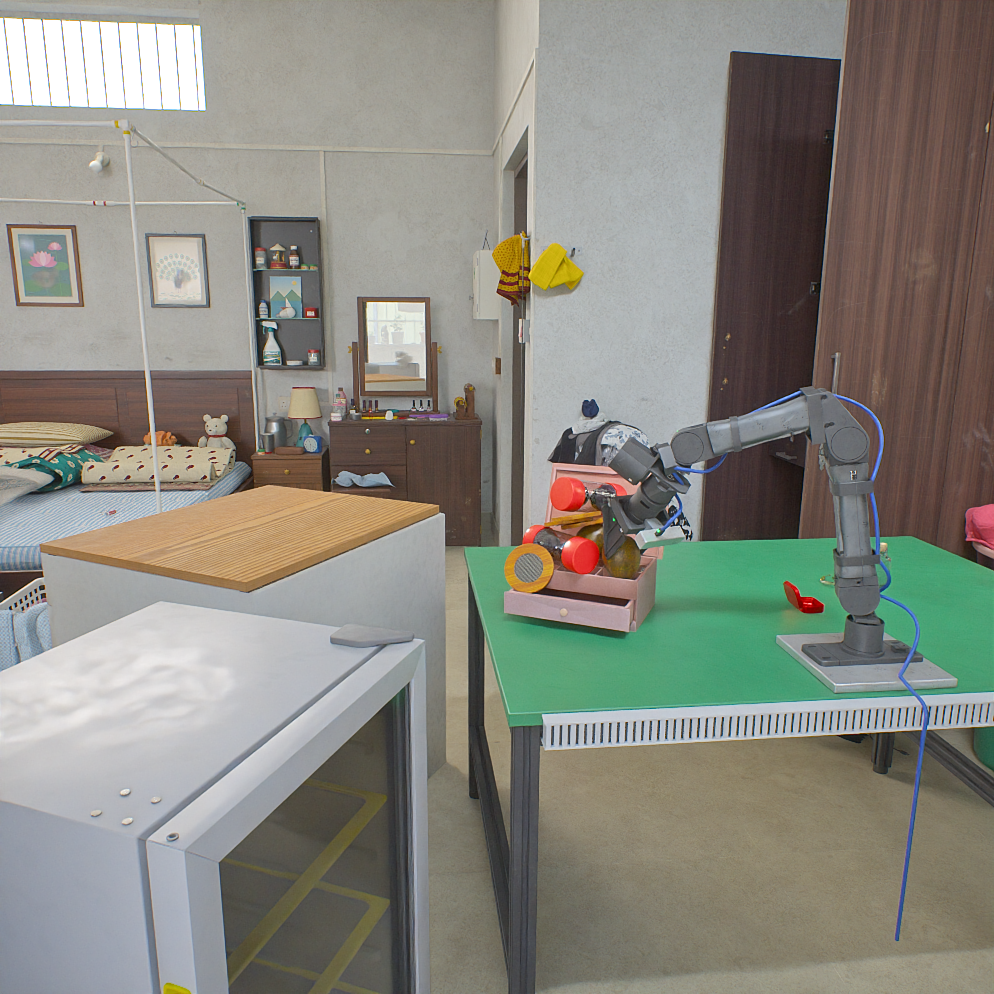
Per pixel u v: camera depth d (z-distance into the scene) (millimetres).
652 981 1600
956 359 2346
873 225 2228
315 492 2390
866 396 2335
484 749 2042
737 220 3014
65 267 4528
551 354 3132
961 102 2186
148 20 4425
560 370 3149
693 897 1835
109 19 4406
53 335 4609
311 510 2163
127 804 722
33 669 999
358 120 4516
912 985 1594
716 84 2974
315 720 876
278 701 919
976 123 2204
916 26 2127
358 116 4511
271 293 4653
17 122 2635
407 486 4569
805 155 3013
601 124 2967
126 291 4595
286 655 1046
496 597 1720
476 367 4876
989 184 2245
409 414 4608
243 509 2168
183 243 4558
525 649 1447
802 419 1306
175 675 985
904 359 2326
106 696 929
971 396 2376
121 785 751
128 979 717
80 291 4557
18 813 720
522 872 1293
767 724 1229
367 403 4861
